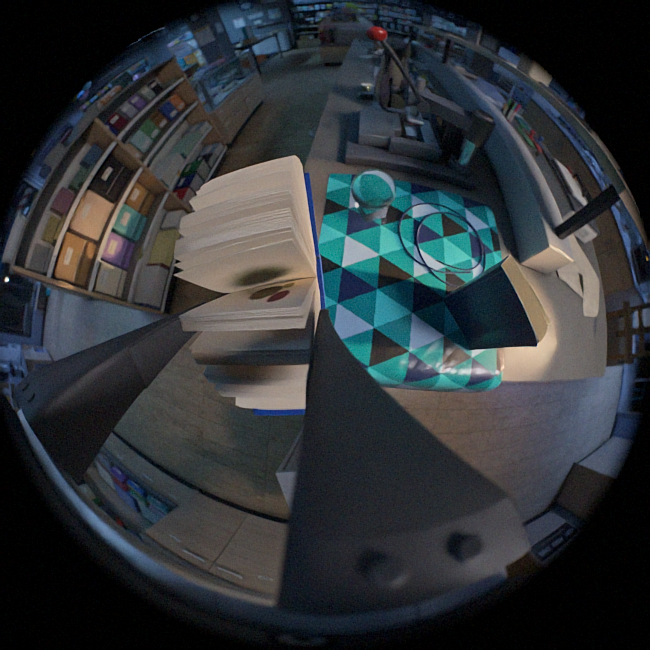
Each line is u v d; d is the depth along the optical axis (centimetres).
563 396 97.2
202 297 139.2
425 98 23.3
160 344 7.3
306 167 43.0
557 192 29.3
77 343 157.1
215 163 144.0
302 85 181.0
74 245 52.2
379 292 37.1
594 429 74.2
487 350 33.4
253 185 9.2
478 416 109.6
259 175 9.1
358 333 36.4
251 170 10.0
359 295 37.4
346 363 6.0
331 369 5.6
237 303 9.8
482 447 105.1
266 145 157.9
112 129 41.4
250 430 123.2
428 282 36.5
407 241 38.0
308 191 17.2
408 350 34.9
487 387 33.7
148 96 47.8
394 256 37.8
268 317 8.7
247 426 123.7
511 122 42.7
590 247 31.2
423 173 38.9
